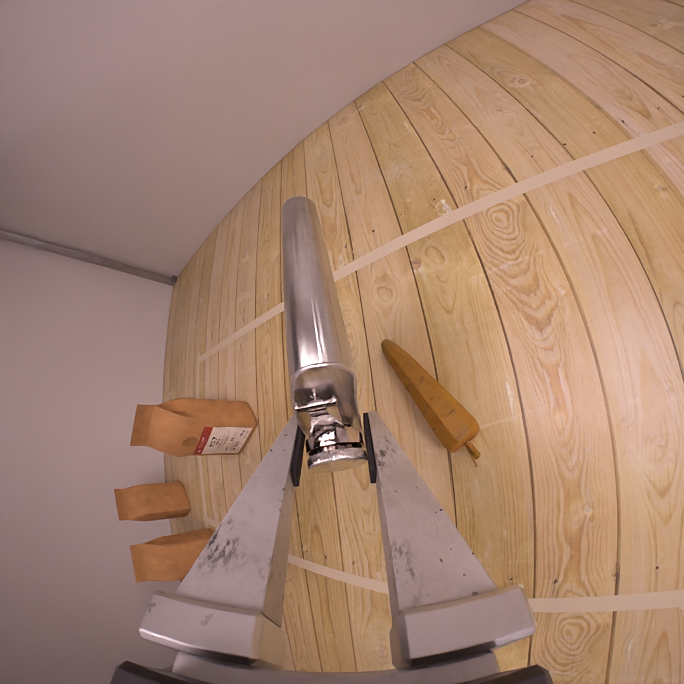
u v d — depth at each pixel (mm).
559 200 167
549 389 165
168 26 184
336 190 353
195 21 190
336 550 261
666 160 97
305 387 73
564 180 162
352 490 263
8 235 392
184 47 223
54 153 293
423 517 63
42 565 317
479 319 209
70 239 521
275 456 91
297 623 276
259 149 456
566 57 141
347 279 312
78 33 139
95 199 443
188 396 580
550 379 166
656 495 96
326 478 287
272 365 378
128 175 422
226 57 259
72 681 224
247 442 394
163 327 789
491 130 209
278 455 91
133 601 446
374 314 280
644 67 89
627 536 102
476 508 184
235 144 432
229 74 290
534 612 126
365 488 254
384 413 255
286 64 292
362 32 246
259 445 373
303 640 263
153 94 281
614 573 99
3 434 348
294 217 107
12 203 333
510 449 177
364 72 317
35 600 266
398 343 257
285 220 110
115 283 678
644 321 120
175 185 491
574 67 138
